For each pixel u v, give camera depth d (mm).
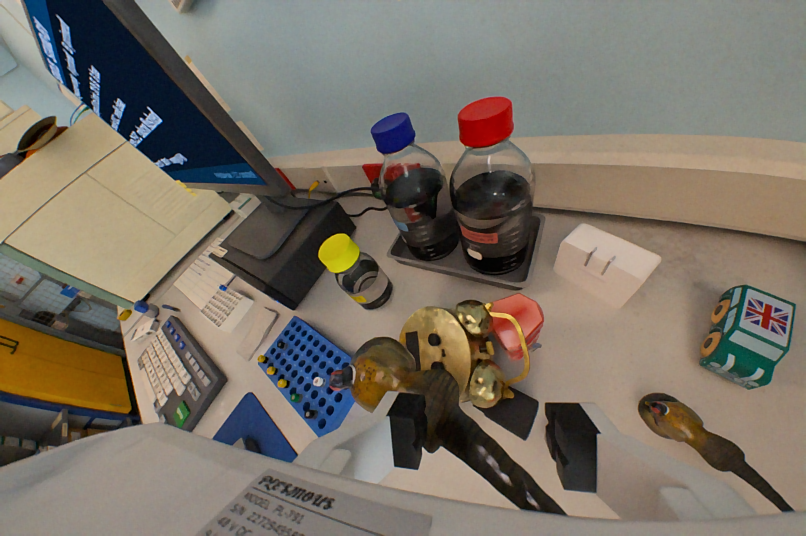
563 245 276
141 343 603
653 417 196
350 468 54
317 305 450
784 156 181
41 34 224
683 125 236
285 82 480
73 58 239
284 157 723
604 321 266
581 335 267
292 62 430
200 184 442
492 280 320
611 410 218
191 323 569
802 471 132
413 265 413
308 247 448
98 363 1793
